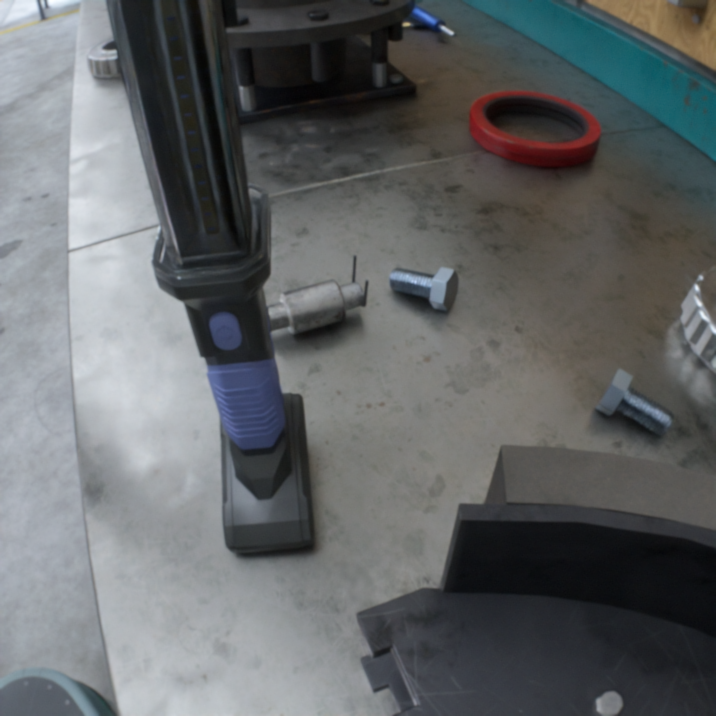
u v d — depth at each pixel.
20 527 1.306
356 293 0.450
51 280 1.901
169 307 0.476
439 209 0.561
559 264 0.508
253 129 0.676
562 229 0.541
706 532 0.154
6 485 1.381
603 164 0.624
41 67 3.366
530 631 0.191
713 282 0.447
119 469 0.377
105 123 0.712
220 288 0.226
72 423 1.511
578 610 0.195
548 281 0.493
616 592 0.186
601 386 0.418
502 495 0.170
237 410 0.295
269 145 0.649
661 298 0.480
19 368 1.641
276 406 0.306
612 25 0.746
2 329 1.751
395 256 0.514
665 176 0.613
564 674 0.180
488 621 0.194
